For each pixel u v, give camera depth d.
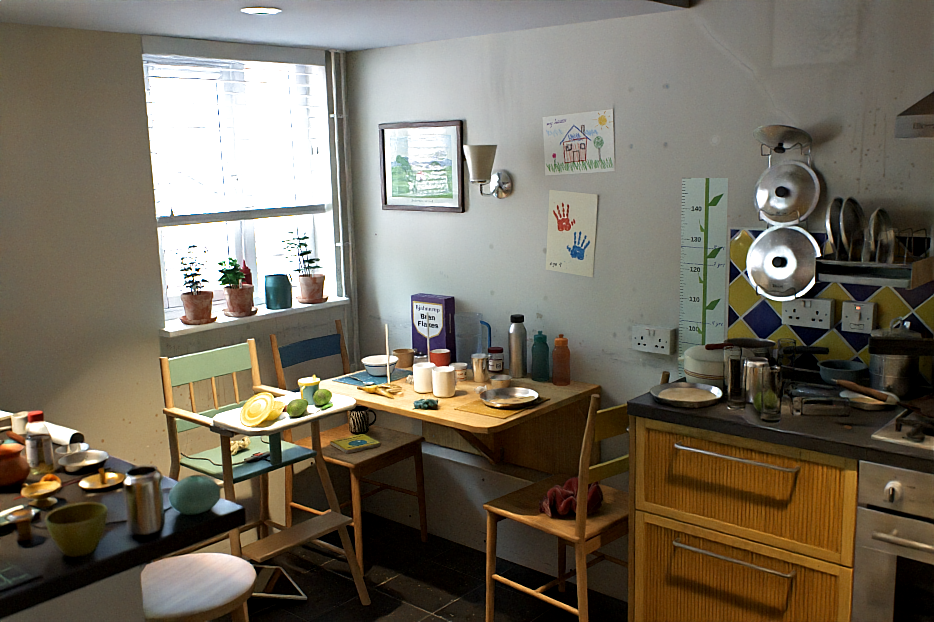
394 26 3.172
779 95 2.775
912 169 2.566
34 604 1.547
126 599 1.702
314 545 3.823
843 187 2.694
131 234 3.295
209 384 3.605
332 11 2.800
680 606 2.564
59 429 2.274
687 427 2.459
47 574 1.581
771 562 2.363
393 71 3.796
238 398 3.375
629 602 2.670
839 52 2.645
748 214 2.893
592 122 3.210
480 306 3.680
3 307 2.985
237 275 3.656
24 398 3.066
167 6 2.647
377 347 4.116
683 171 3.016
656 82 3.031
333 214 3.999
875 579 2.192
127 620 1.709
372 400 3.226
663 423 2.505
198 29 3.150
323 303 3.911
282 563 3.665
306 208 3.915
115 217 3.243
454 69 3.582
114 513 1.841
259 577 3.431
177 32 3.218
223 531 1.822
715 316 3.018
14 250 2.993
